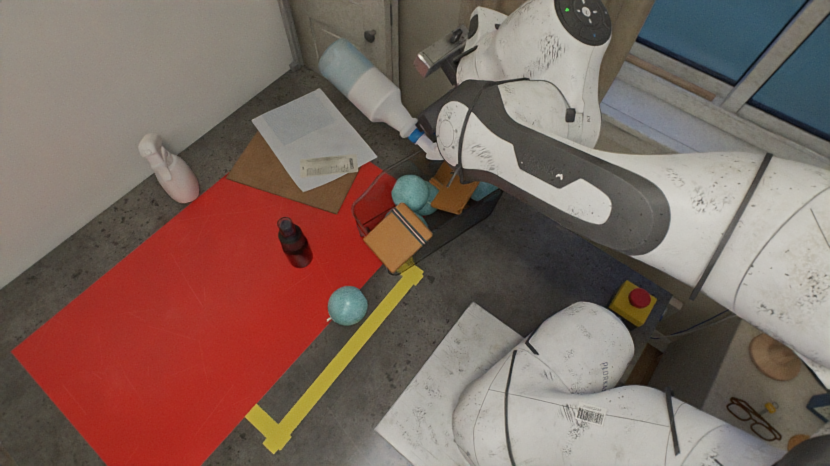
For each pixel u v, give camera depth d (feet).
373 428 2.743
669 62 3.772
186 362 2.906
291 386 2.852
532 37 1.434
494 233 3.395
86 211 3.324
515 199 3.542
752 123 3.553
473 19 1.856
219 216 3.423
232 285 3.160
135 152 3.374
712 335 4.684
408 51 5.001
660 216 0.990
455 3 4.124
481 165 1.377
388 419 2.725
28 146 2.752
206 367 2.893
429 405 2.766
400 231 2.840
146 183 3.565
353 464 2.649
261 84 4.008
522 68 1.533
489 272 3.243
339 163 3.654
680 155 1.059
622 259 5.207
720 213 0.943
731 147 3.658
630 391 1.380
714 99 3.706
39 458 2.641
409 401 2.775
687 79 3.777
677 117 3.803
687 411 1.263
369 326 3.042
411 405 2.764
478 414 1.596
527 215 3.474
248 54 3.702
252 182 3.558
